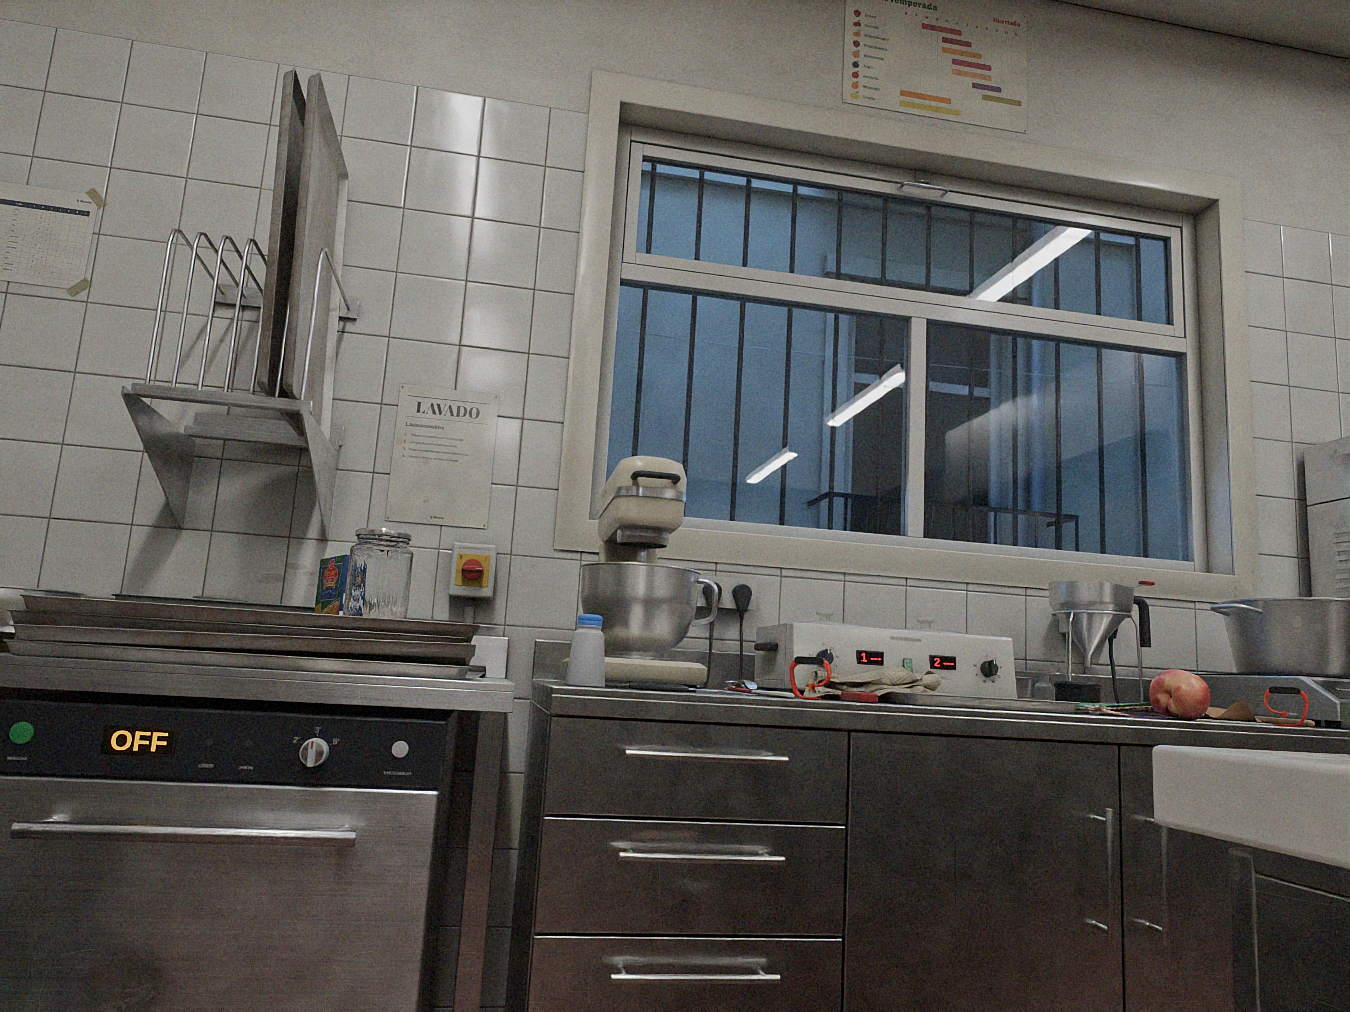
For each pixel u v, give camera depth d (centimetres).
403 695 134.4
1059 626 230.3
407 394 210.8
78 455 196.4
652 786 143.5
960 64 252.0
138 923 124.9
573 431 215.9
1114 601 206.7
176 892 126.3
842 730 152.4
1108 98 259.4
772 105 238.6
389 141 219.4
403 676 137.8
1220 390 253.0
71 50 209.2
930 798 151.3
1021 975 149.5
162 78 212.0
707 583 171.4
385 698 133.9
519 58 229.0
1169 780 49.1
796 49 243.7
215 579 197.6
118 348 201.2
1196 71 266.5
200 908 126.5
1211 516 252.1
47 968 122.2
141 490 197.6
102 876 125.0
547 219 223.6
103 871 125.1
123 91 210.1
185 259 206.7
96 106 208.4
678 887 141.9
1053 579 232.4
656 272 235.6
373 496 206.1
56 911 123.4
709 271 238.8
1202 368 260.4
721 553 217.8
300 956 127.8
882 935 146.4
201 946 125.8
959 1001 147.0
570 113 228.9
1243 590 241.8
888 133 243.6
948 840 150.7
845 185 249.9
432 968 172.8
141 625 132.7
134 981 123.7
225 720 130.7
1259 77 270.4
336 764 132.4
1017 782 154.4
